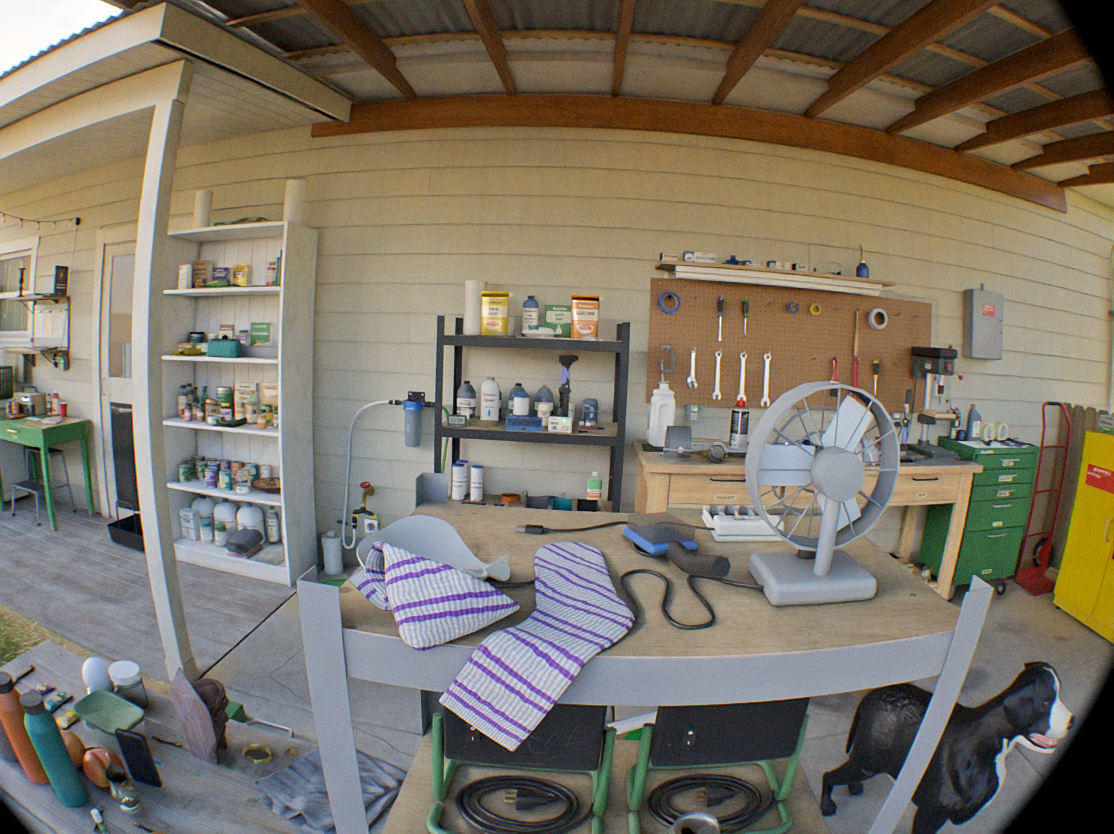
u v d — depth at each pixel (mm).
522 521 779
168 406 3210
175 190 3470
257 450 3480
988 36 1506
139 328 1839
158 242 1844
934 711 400
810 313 3055
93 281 3609
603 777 653
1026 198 2776
